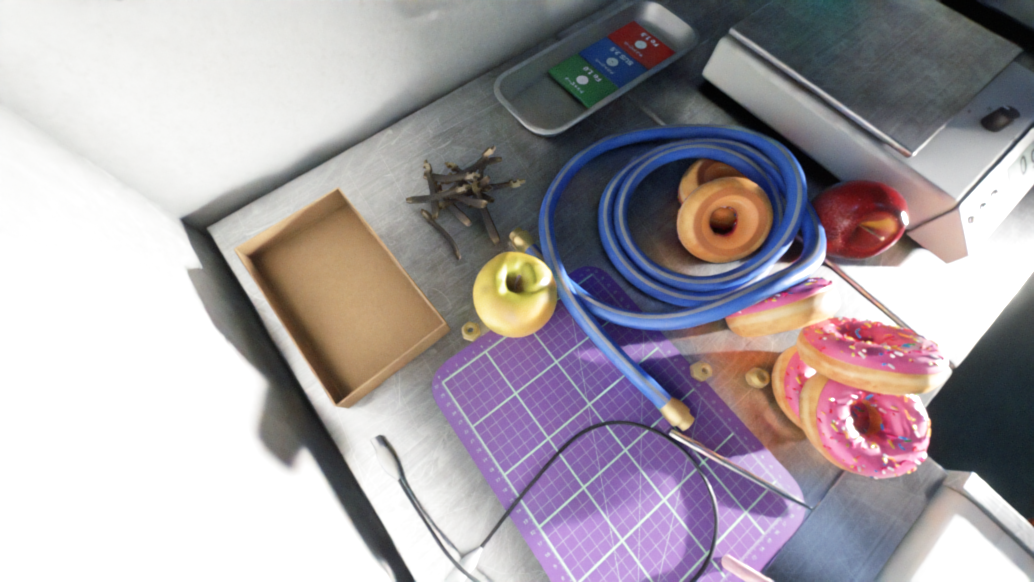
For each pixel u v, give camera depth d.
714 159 0.407
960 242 0.378
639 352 0.364
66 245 0.221
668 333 0.375
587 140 0.461
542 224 0.383
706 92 0.495
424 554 0.303
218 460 0.215
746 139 0.408
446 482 0.323
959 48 0.427
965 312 0.390
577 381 0.353
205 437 0.218
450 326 0.372
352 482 0.342
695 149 0.405
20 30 0.237
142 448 0.177
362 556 0.278
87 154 0.305
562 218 0.420
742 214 0.372
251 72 0.336
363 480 0.322
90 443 0.157
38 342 0.167
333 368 0.353
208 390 0.248
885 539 0.313
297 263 0.391
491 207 0.424
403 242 0.405
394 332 0.367
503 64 0.506
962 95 0.400
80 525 0.135
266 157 0.404
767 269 0.375
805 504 0.314
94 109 0.287
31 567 0.116
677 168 0.449
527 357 0.360
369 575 0.270
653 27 0.536
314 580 0.219
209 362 0.270
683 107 0.484
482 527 0.311
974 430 1.115
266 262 0.391
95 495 0.146
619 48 0.508
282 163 0.421
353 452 0.329
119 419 0.177
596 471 0.325
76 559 0.127
